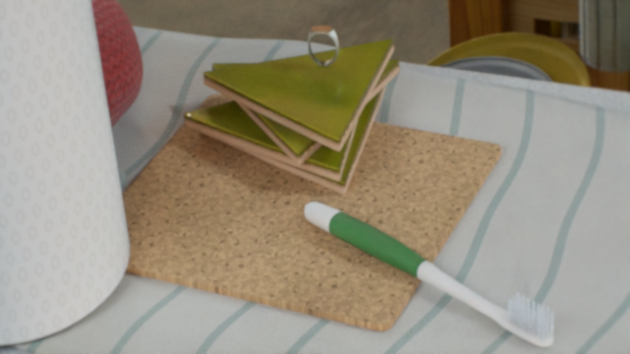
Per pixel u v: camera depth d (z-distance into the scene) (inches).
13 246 42.63
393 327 42.78
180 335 43.35
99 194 43.71
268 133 48.34
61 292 43.44
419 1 142.37
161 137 50.51
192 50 54.16
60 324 43.70
